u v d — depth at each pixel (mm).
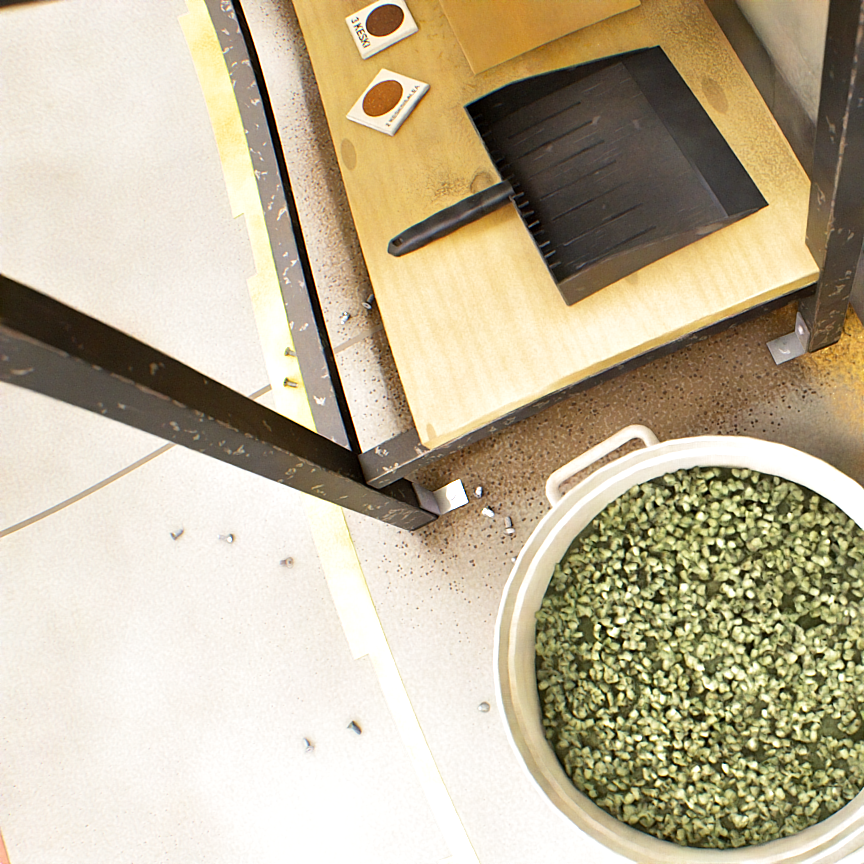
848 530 663
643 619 639
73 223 989
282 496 939
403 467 750
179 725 899
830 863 893
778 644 646
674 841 633
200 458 944
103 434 948
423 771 899
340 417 750
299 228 800
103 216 991
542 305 743
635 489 656
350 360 962
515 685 614
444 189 759
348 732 903
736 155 765
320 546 931
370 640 917
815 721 651
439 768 900
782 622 649
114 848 876
